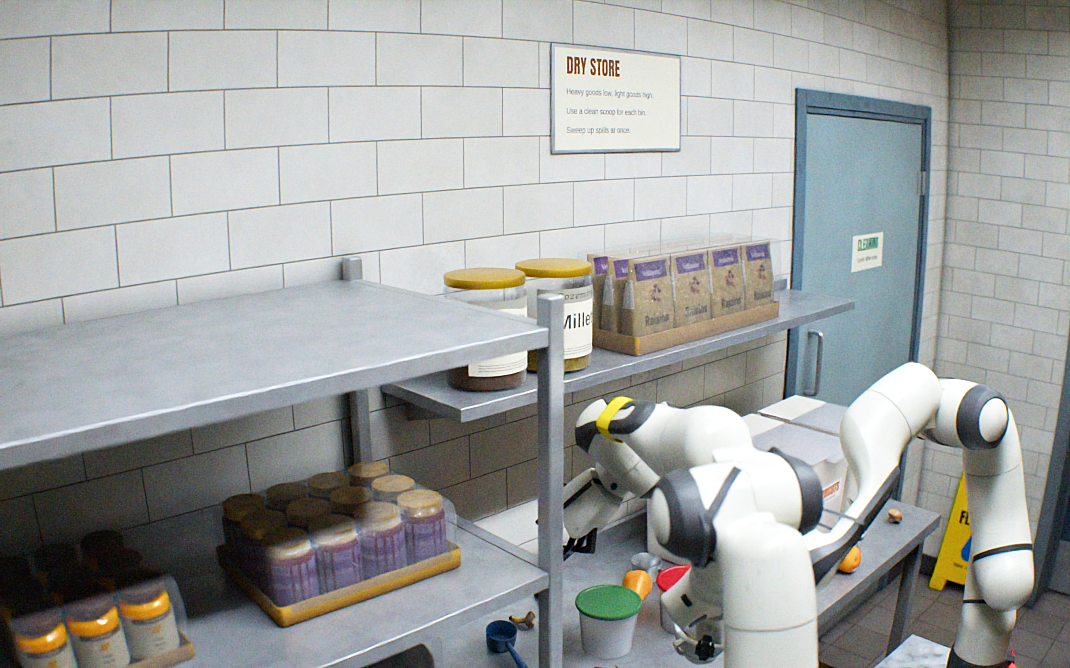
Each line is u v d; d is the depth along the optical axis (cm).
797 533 96.8
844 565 200.1
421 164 165.3
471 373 157.4
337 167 153.2
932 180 328.0
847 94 270.2
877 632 329.5
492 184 177.9
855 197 283.6
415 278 169.0
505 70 174.9
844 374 297.6
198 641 104.9
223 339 112.6
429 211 168.5
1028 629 317.2
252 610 113.7
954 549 352.4
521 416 194.3
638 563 207.5
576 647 176.1
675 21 207.4
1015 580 130.6
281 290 146.6
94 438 78.6
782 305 233.7
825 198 269.5
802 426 234.1
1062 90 293.2
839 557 118.1
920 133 315.0
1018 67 305.2
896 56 292.4
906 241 318.0
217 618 110.9
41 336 114.8
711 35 217.7
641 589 191.3
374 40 153.2
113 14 119.6
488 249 180.1
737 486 101.8
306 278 152.9
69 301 123.7
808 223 264.3
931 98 318.3
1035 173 309.0
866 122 282.3
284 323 121.7
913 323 333.2
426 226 168.7
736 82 227.8
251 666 100.5
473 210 175.7
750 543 95.5
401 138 161.2
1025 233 316.9
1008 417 127.6
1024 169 312.3
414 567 122.3
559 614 129.7
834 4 257.8
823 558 116.6
